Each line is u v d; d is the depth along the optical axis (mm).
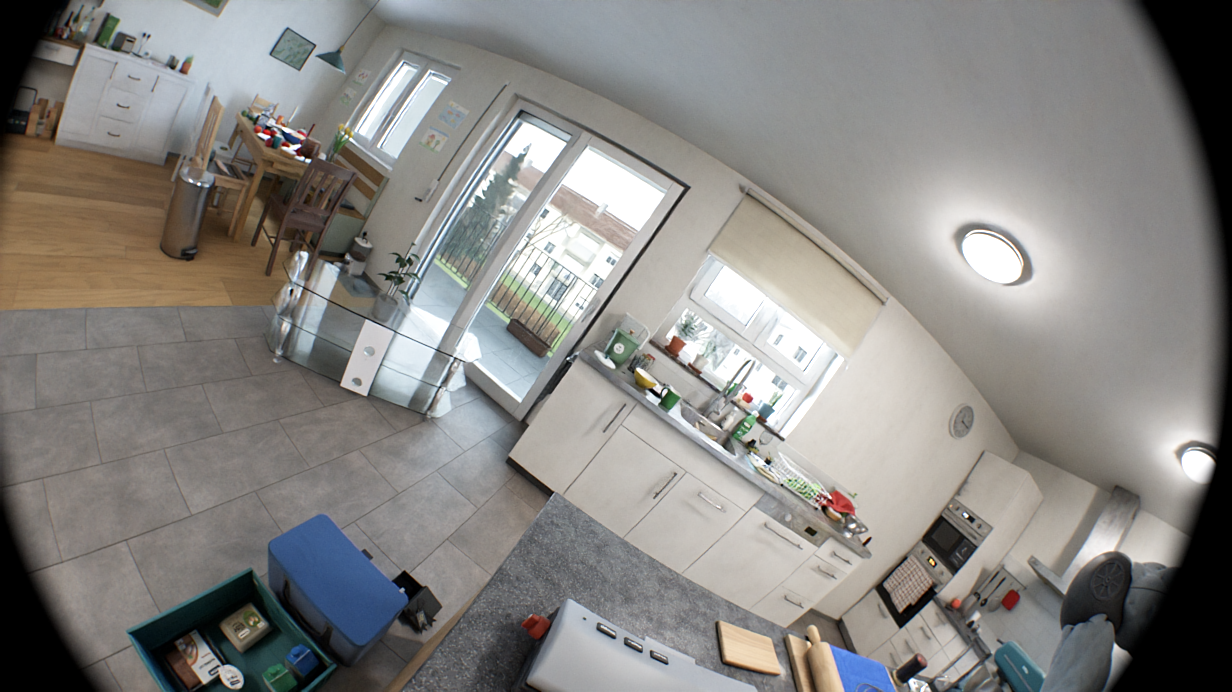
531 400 2603
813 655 469
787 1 738
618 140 2414
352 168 2961
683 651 439
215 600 351
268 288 1748
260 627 419
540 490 2059
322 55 1827
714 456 1781
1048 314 735
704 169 2301
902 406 2034
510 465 2096
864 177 1295
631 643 349
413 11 2289
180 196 1017
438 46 2738
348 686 488
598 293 2480
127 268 735
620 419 1877
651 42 1422
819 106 1119
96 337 431
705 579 1797
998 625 814
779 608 1695
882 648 1424
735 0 870
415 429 1815
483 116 2631
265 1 1460
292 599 547
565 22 1612
